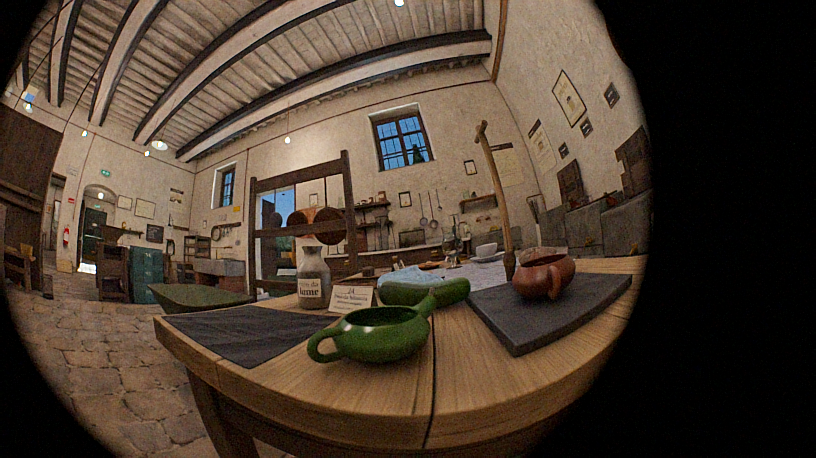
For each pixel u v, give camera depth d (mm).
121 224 3687
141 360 751
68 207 2283
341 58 3243
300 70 3516
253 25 2175
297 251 3732
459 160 2783
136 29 1540
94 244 5056
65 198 2218
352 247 1224
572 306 61
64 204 2176
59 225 1965
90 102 2537
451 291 235
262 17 2101
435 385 83
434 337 161
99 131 3186
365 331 134
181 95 3216
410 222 2955
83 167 2764
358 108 3849
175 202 5406
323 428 75
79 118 2532
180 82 2923
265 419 133
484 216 2419
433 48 2552
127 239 3770
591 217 585
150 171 4733
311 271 369
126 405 269
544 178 1815
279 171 4410
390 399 80
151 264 2415
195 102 3796
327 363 143
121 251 2131
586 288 63
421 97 3312
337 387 103
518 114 2189
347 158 1392
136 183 4275
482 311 161
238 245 4475
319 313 320
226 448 120
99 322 941
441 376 89
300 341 195
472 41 2202
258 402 100
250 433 132
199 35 2371
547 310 86
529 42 1153
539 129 1700
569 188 1162
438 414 53
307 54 3153
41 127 784
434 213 2812
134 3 1139
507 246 272
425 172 3017
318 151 4065
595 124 573
